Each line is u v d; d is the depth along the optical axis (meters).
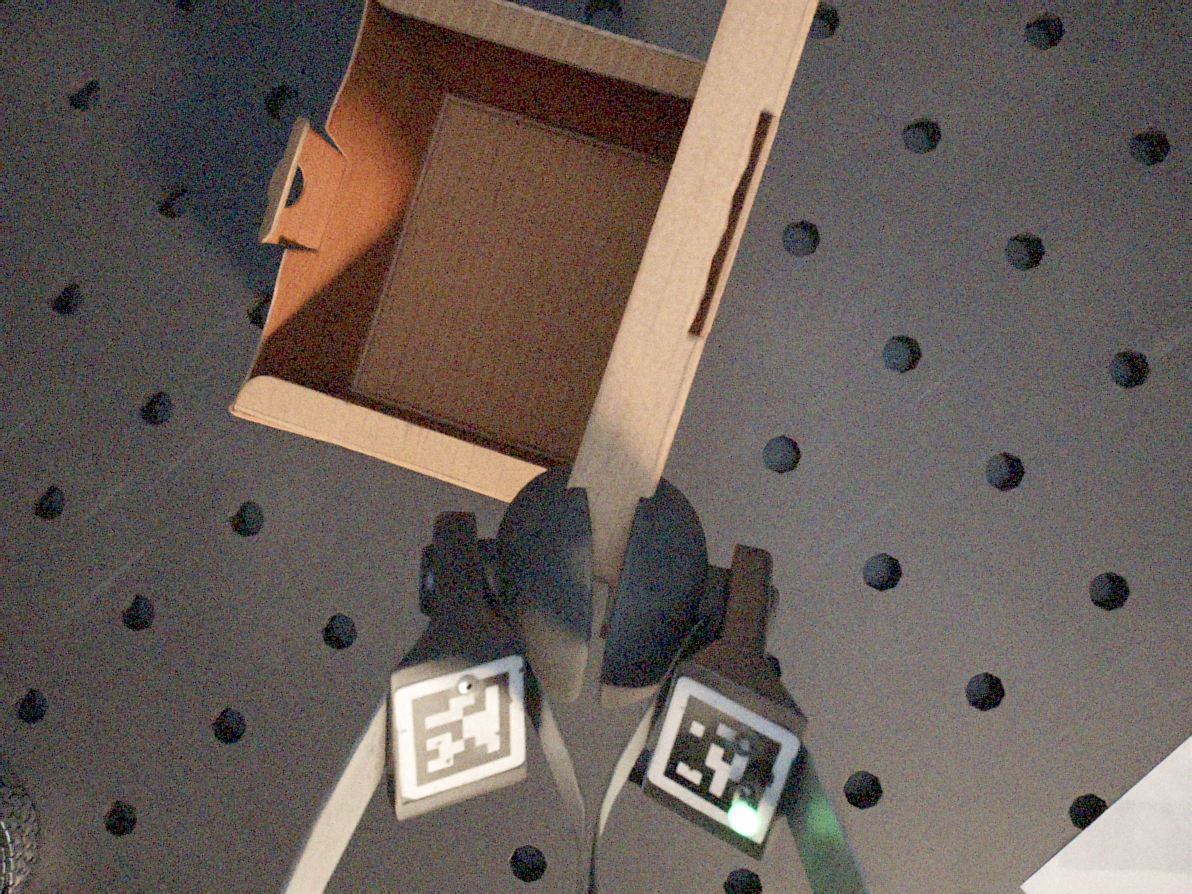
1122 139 0.305
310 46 0.325
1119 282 0.305
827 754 0.311
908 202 0.310
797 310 0.313
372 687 0.323
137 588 0.329
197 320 0.328
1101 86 0.306
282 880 0.325
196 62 0.328
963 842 0.308
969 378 0.309
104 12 0.331
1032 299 0.307
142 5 0.330
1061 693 0.306
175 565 0.328
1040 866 0.306
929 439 0.309
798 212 0.313
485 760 0.132
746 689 0.126
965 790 0.308
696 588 0.151
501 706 0.130
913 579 0.310
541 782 0.319
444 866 0.321
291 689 0.325
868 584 0.320
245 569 0.326
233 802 0.326
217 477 0.327
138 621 0.338
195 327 0.328
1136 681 0.304
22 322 0.333
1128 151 0.305
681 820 0.315
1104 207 0.306
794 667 0.312
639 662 0.145
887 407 0.310
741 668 0.129
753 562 0.153
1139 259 0.305
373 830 0.323
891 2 0.311
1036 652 0.307
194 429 0.328
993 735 0.308
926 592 0.309
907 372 0.310
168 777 0.328
